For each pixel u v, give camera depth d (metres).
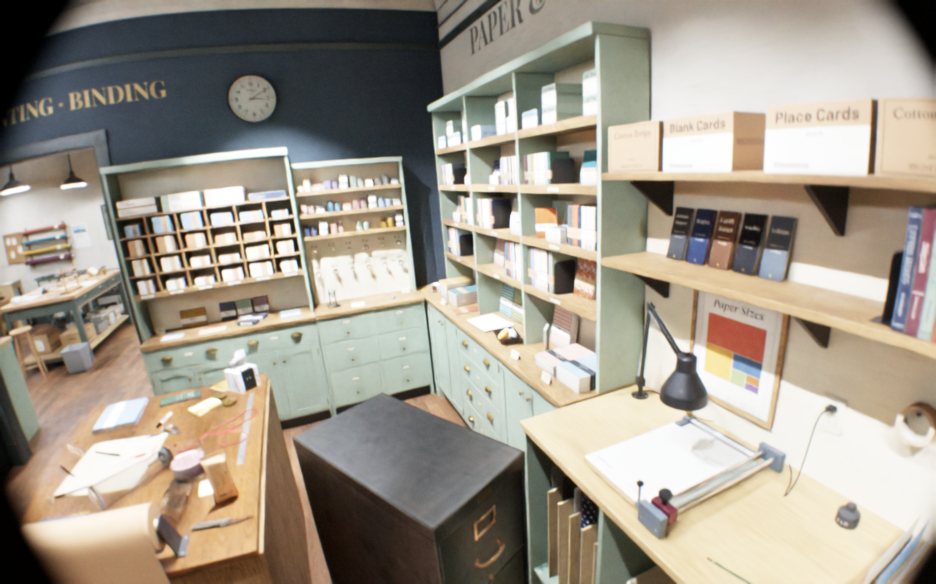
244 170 3.196
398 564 1.201
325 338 3.393
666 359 1.806
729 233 1.398
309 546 2.299
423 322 3.684
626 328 1.885
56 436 3.410
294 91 3.222
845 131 0.861
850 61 0.999
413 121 3.627
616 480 1.330
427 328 3.809
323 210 3.408
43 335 4.987
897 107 0.749
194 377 3.074
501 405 2.516
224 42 2.948
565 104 1.909
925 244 0.751
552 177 2.019
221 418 1.858
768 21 1.177
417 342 3.706
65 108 2.622
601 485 1.358
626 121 1.638
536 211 2.219
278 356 3.553
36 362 4.837
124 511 1.014
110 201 2.683
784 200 1.232
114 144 2.822
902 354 0.993
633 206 1.745
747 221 1.343
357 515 1.281
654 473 1.345
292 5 3.044
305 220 3.449
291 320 3.248
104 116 2.750
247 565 1.163
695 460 1.384
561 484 1.797
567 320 2.359
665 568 1.057
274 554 1.324
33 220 6.708
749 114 1.133
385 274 3.807
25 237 6.703
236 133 3.136
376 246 3.720
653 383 1.903
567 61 1.915
